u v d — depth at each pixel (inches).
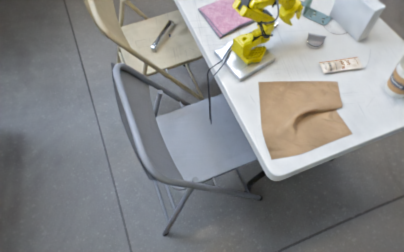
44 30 84.06
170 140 47.60
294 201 59.55
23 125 69.61
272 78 38.25
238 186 61.26
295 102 36.36
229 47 40.10
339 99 36.33
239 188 61.05
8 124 69.85
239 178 62.06
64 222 58.88
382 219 57.66
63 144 66.99
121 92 35.45
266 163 32.73
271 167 32.49
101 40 81.86
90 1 43.20
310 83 37.65
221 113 49.77
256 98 36.85
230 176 62.32
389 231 56.67
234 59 39.09
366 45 40.40
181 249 55.88
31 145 67.10
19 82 75.58
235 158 45.79
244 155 45.97
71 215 59.47
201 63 77.17
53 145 66.94
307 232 56.76
